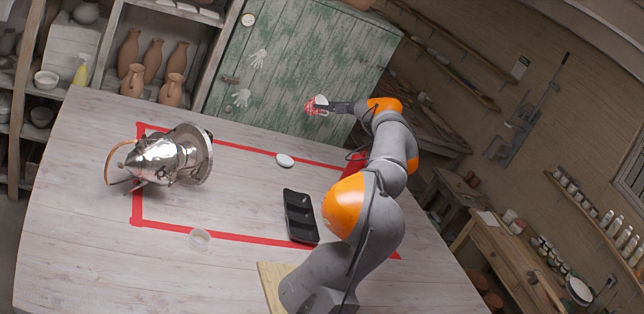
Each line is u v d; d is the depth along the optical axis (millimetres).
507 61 3805
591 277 2634
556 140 3194
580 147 2969
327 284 1237
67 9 2104
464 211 3562
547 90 3210
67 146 1449
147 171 1350
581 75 3032
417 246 1977
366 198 1159
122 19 2279
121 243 1226
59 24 1848
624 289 2318
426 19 4703
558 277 2709
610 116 2735
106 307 1012
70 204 1237
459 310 1691
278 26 2071
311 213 1776
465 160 4086
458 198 3484
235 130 2137
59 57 1956
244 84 2203
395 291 1630
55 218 1155
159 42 2292
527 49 3599
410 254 1895
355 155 2015
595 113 2873
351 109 1970
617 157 2633
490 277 3430
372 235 1144
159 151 1367
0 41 1987
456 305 1713
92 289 1034
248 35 2055
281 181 1936
